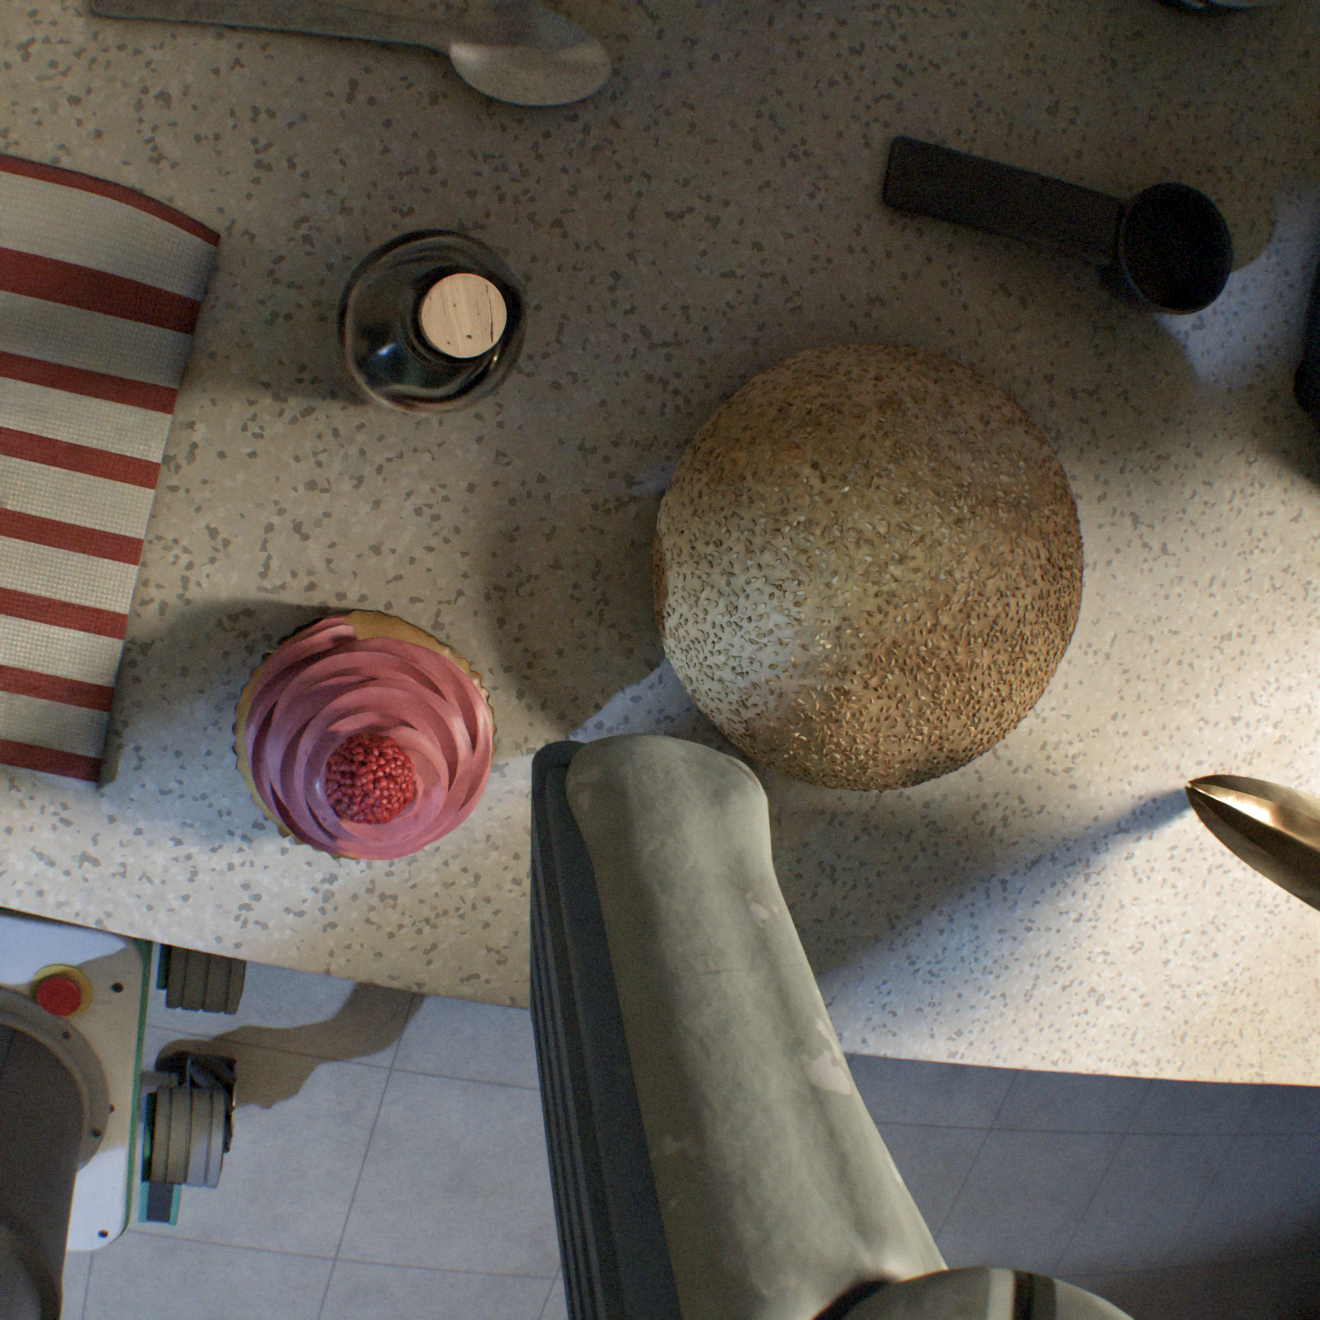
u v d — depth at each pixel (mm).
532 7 283
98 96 261
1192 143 362
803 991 54
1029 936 415
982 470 291
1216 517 400
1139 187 359
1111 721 404
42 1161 683
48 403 272
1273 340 391
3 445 271
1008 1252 1776
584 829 63
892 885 389
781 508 284
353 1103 1342
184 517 293
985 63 333
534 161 300
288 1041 1298
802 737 300
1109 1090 1752
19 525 277
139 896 311
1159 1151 1840
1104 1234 1851
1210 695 418
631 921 56
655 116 307
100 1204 852
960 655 292
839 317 337
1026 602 297
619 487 328
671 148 310
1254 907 455
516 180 300
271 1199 1337
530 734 337
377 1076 1343
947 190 328
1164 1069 460
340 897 330
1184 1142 1858
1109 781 410
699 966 53
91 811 302
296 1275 1372
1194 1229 1943
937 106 331
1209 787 276
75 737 293
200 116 271
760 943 56
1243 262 380
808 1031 51
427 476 311
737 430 295
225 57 269
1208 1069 471
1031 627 300
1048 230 334
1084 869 416
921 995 405
